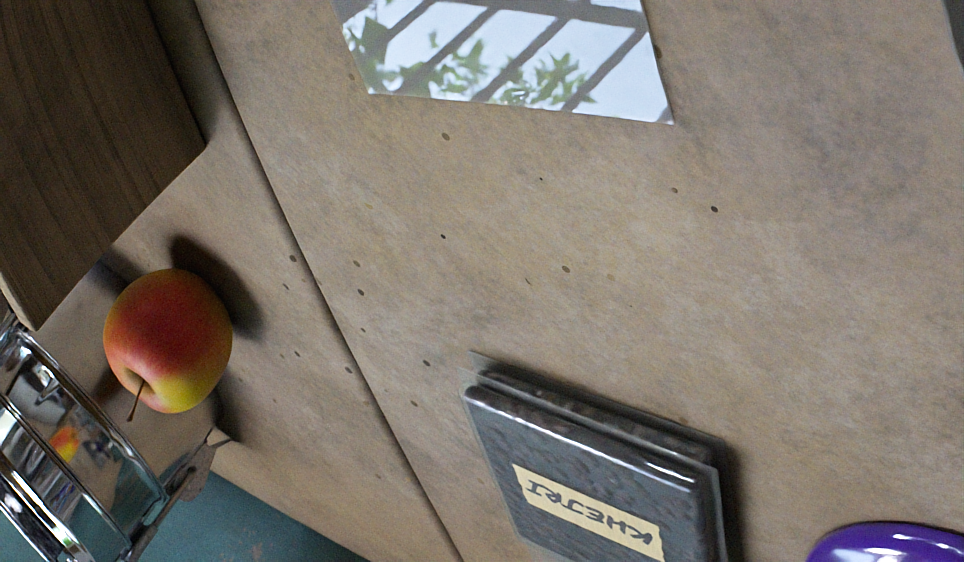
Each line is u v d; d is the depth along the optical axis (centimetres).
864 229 21.3
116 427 45.7
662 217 24.2
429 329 34.1
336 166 29.6
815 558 31.1
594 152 23.6
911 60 17.6
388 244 31.4
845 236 21.7
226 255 38.5
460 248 29.5
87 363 45.3
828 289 23.2
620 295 27.3
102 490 45.4
